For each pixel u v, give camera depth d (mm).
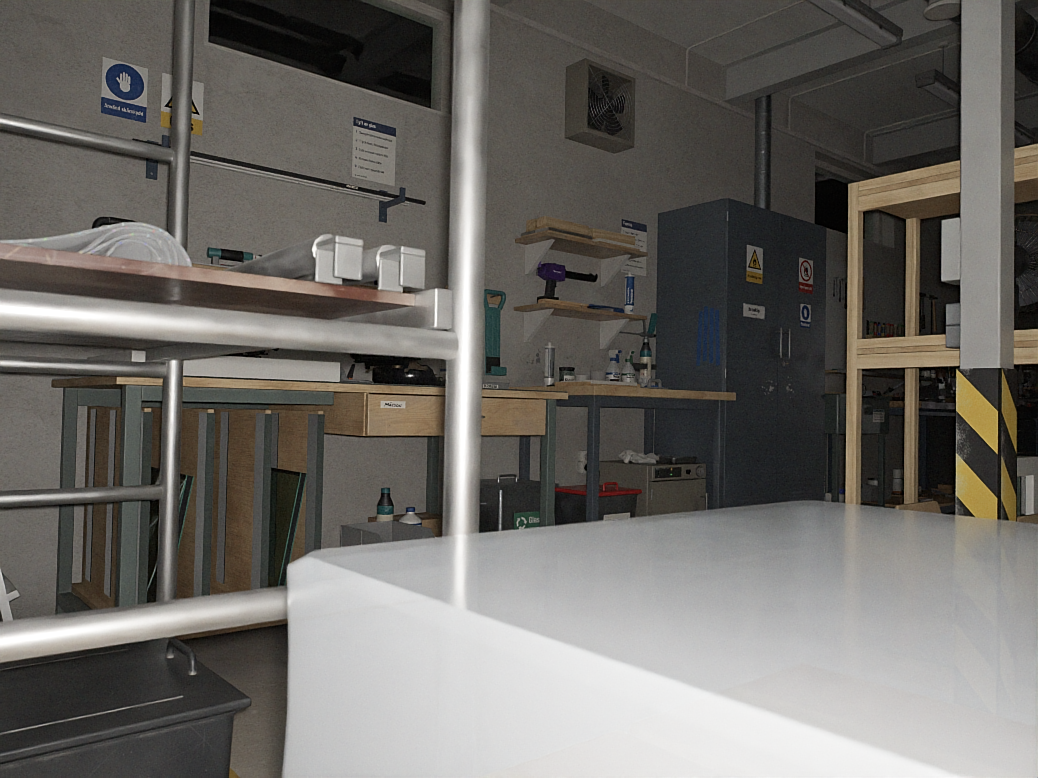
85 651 1514
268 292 879
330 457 3393
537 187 4133
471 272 968
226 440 2653
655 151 4713
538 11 4146
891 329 6380
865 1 4303
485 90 983
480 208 976
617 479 4118
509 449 4004
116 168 2875
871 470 6299
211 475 2312
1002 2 2120
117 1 2880
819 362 4901
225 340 791
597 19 4418
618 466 4116
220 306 1012
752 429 4458
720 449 4172
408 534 2900
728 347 4325
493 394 2813
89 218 2819
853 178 6354
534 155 4122
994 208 2109
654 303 4698
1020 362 2185
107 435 2511
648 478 3959
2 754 1072
